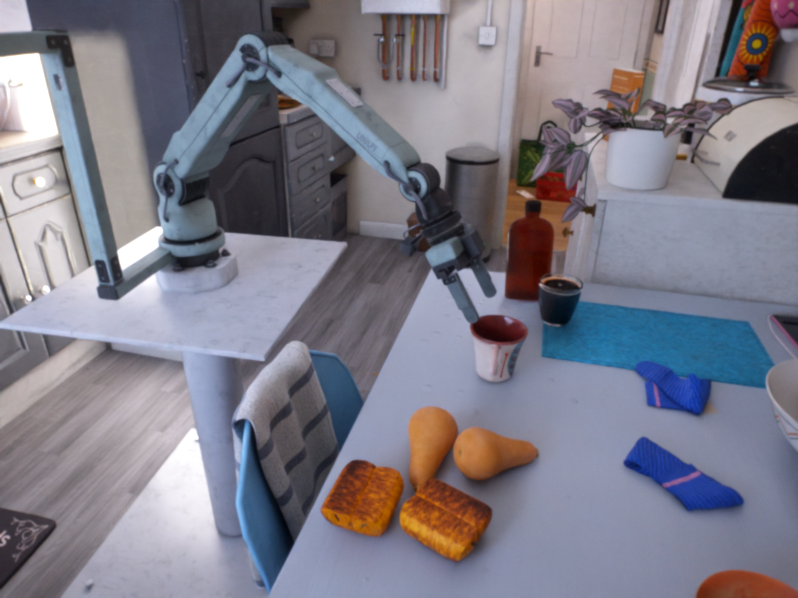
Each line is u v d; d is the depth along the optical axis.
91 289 1.168
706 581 0.541
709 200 1.177
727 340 1.046
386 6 2.727
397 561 0.622
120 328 1.025
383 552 0.632
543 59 4.427
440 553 0.610
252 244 1.401
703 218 1.199
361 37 3.096
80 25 1.759
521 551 0.634
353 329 2.542
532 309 1.158
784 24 1.553
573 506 0.693
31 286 1.934
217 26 1.842
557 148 1.179
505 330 0.948
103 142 1.929
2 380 1.865
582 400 0.885
